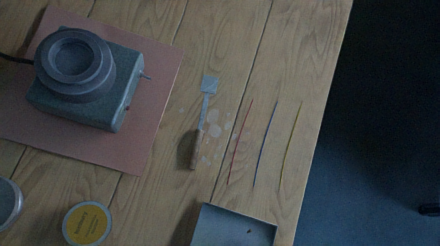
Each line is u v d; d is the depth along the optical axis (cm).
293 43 68.6
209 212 59.2
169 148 61.0
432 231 157.5
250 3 69.4
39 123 58.9
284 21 69.4
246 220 59.7
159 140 61.1
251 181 61.4
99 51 51.4
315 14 70.6
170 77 63.4
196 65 65.1
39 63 50.9
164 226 58.0
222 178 60.9
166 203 58.9
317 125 65.3
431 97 172.5
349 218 154.4
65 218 54.4
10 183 54.5
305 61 68.0
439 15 183.5
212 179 60.7
